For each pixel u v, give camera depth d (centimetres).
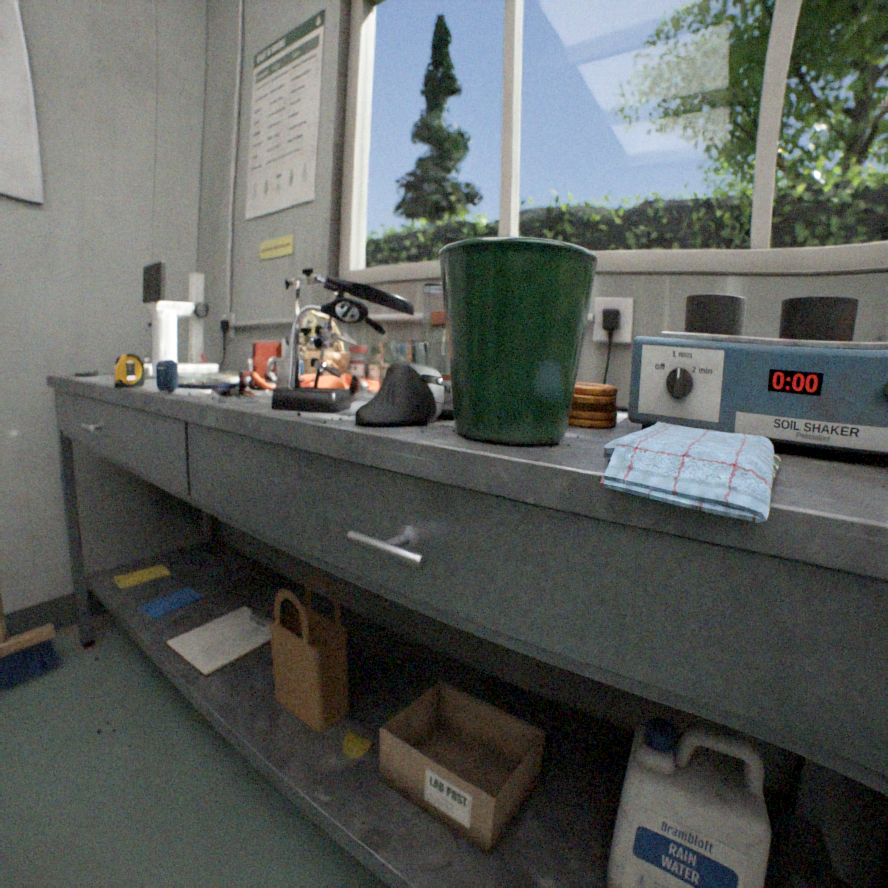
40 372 151.8
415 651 133.1
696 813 56.9
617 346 99.1
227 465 73.2
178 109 179.2
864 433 43.3
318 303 152.7
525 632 44.5
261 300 171.3
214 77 182.1
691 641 35.2
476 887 67.1
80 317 161.0
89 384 111.0
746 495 28.9
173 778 109.1
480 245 42.6
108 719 125.1
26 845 91.6
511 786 75.3
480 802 72.2
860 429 43.4
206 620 139.3
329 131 143.2
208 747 120.8
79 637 161.2
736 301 57.3
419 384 58.0
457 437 50.5
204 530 215.7
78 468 166.6
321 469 59.5
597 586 39.8
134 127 166.3
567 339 44.6
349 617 149.2
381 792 84.9
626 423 69.2
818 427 45.6
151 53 167.0
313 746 95.2
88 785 104.3
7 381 143.8
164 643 124.8
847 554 27.1
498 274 42.5
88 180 156.1
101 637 163.2
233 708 103.7
